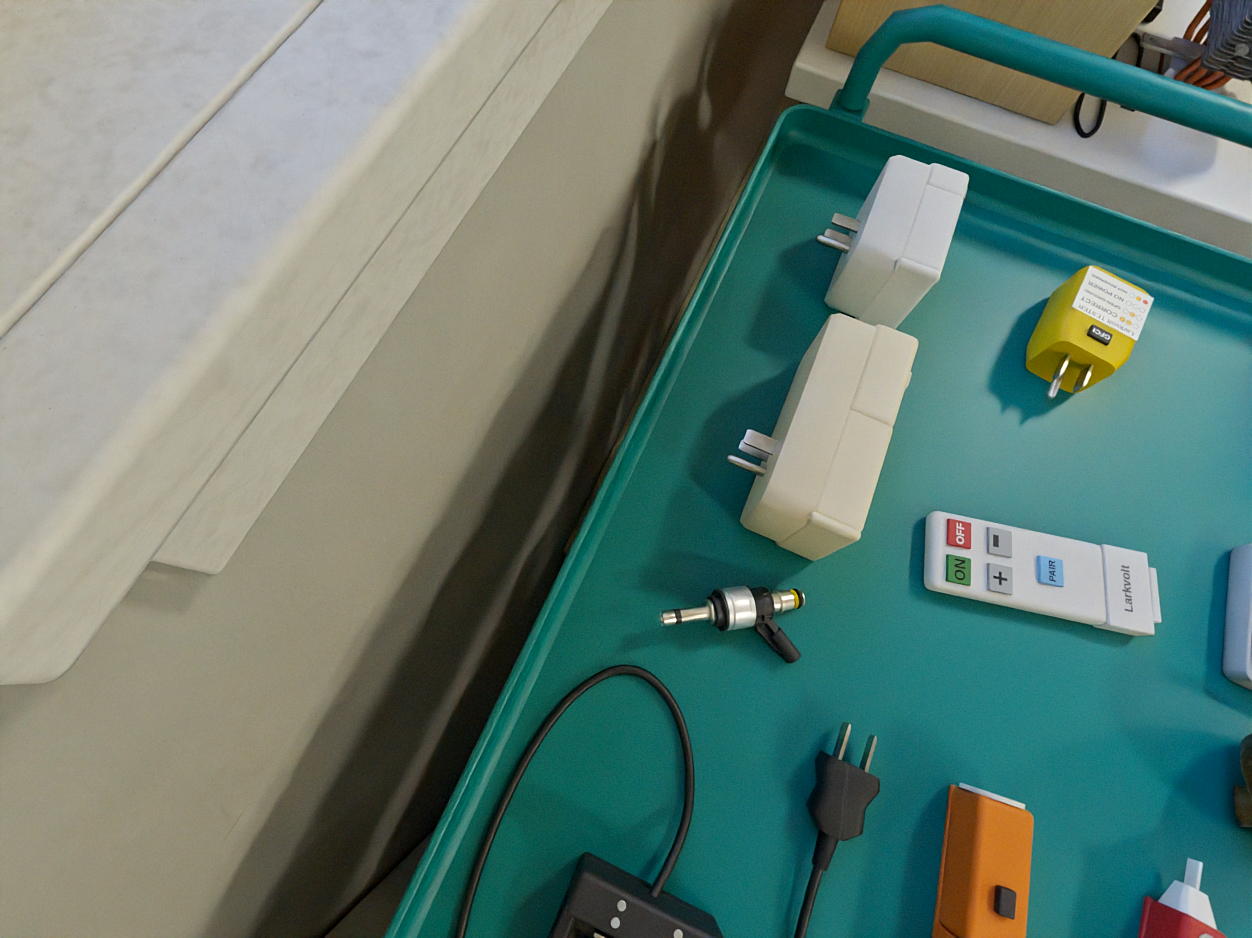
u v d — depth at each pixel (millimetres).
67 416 99
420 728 502
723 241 348
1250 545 308
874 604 301
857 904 257
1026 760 279
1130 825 271
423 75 130
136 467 101
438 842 240
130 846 198
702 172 691
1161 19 467
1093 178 417
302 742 292
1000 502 323
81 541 97
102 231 114
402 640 369
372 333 188
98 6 131
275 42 131
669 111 453
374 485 255
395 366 232
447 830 248
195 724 204
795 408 280
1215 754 283
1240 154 420
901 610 301
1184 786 278
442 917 249
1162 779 279
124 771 180
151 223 112
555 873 256
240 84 127
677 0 368
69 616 100
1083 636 300
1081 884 263
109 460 97
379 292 183
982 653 295
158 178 116
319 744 313
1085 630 301
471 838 259
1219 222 408
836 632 296
